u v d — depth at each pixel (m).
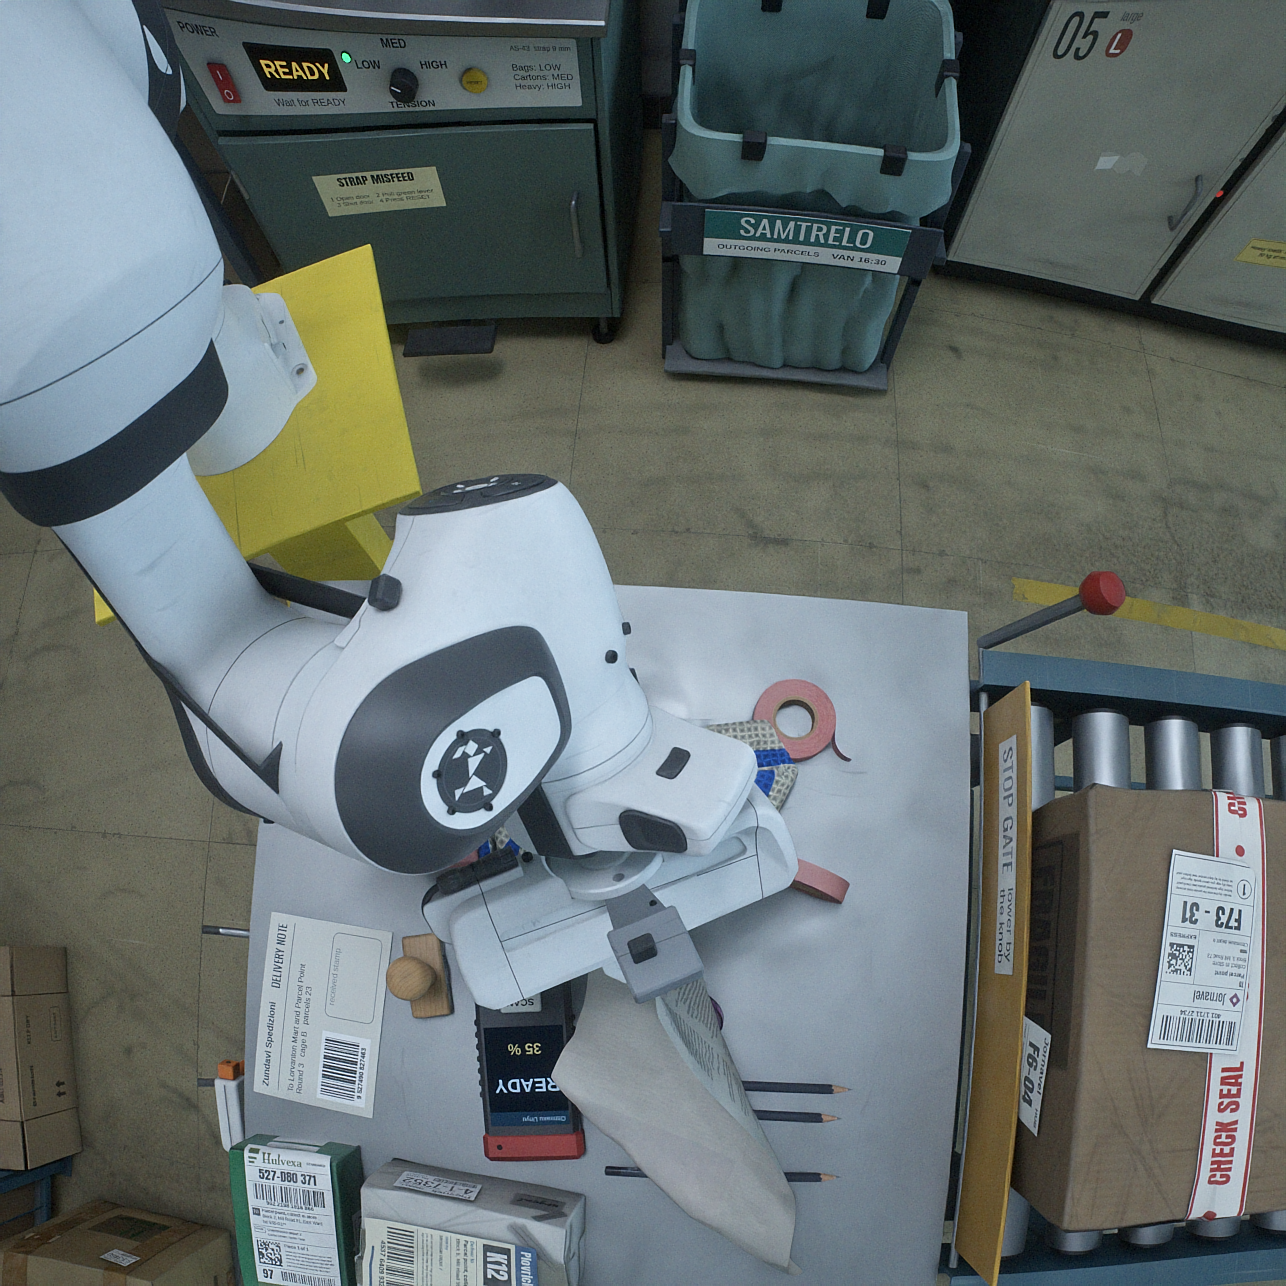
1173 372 1.630
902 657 0.706
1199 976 0.490
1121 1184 0.480
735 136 0.958
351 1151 0.635
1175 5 0.998
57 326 0.178
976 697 0.715
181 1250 1.235
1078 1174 0.485
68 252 0.171
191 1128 1.417
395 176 1.079
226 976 1.453
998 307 1.639
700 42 1.060
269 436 0.726
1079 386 1.617
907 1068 0.666
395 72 0.911
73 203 0.169
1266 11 1.011
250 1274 0.582
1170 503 1.585
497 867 0.469
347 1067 0.660
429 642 0.327
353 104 0.961
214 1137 1.416
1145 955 0.496
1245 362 1.641
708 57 1.100
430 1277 0.560
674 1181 0.616
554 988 0.649
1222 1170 0.476
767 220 1.103
